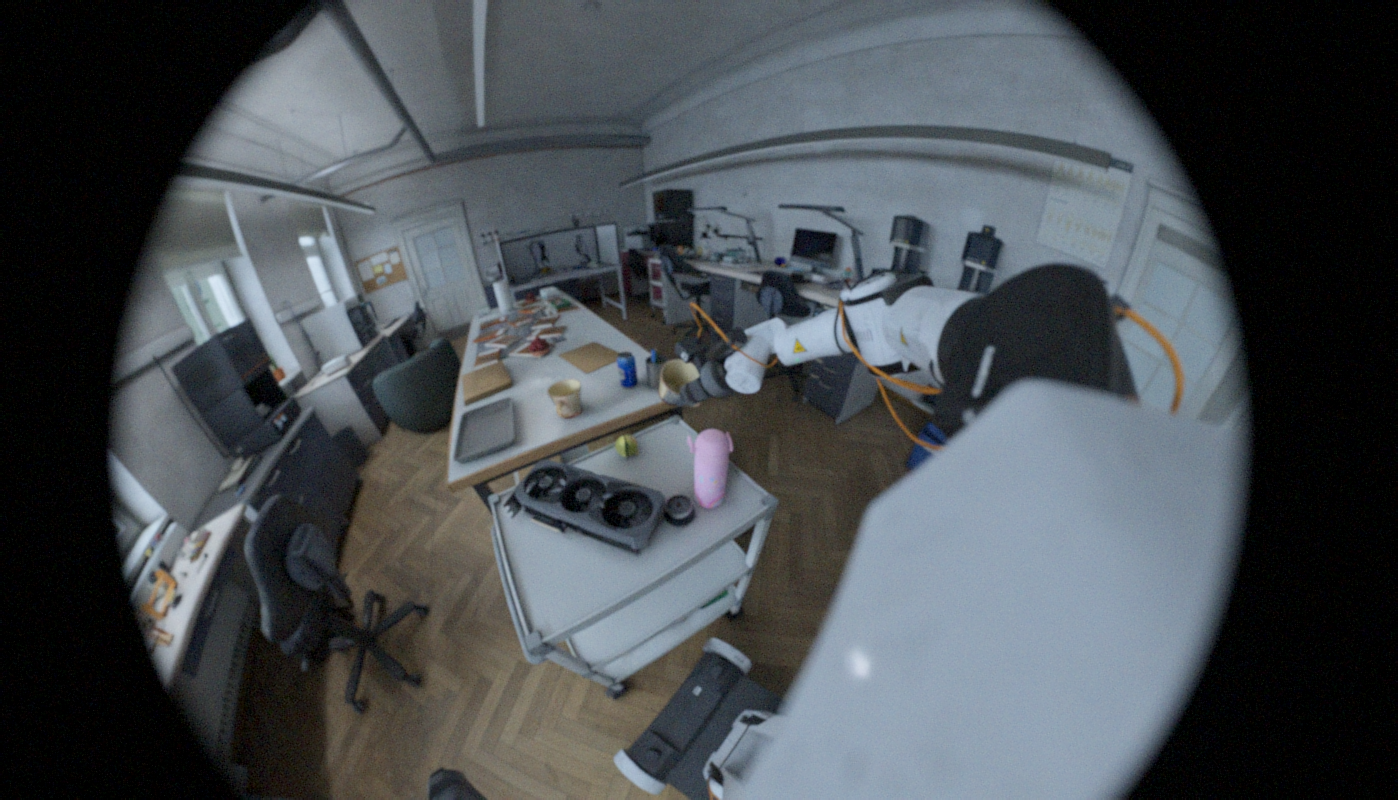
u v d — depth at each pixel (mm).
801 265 2907
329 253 2395
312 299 1907
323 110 812
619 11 1046
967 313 158
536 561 556
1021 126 711
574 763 741
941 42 707
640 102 2901
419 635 1048
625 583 525
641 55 1723
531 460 838
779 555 1444
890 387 2576
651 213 4922
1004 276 1336
